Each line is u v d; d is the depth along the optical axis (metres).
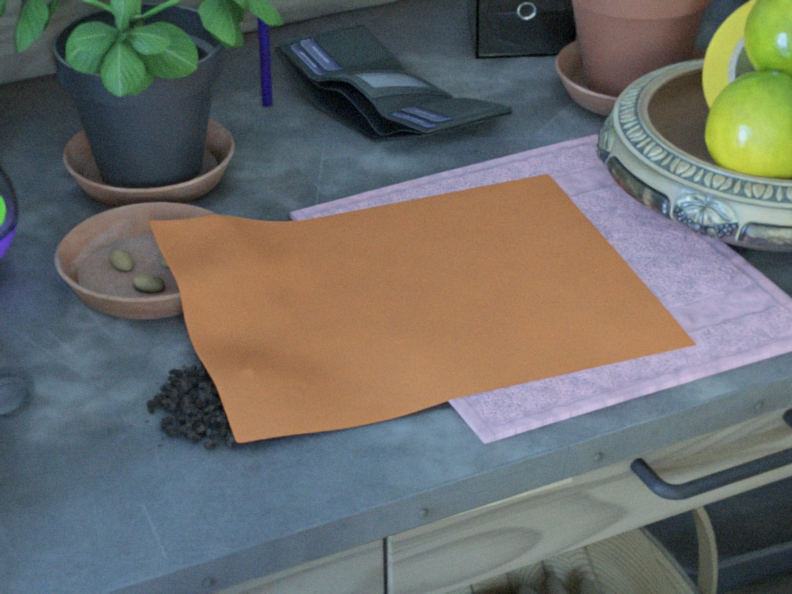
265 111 1.348
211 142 1.291
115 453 1.017
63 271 1.133
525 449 1.016
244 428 1.020
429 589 1.091
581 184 1.246
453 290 1.139
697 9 1.288
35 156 1.296
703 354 1.081
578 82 1.372
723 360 1.076
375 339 1.100
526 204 1.224
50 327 1.119
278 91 1.374
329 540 0.974
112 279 1.156
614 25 1.295
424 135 1.262
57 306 1.138
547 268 1.158
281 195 1.247
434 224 1.204
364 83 1.315
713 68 1.209
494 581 1.695
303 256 1.172
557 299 1.129
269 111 1.348
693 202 1.129
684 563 1.756
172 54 1.149
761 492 1.842
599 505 1.119
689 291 1.136
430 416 1.041
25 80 1.394
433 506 0.996
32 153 1.300
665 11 1.276
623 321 1.108
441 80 1.386
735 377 1.069
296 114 1.344
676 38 1.304
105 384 1.070
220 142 1.282
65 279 1.126
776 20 1.143
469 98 1.331
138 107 1.189
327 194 1.248
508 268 1.159
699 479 1.095
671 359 1.077
